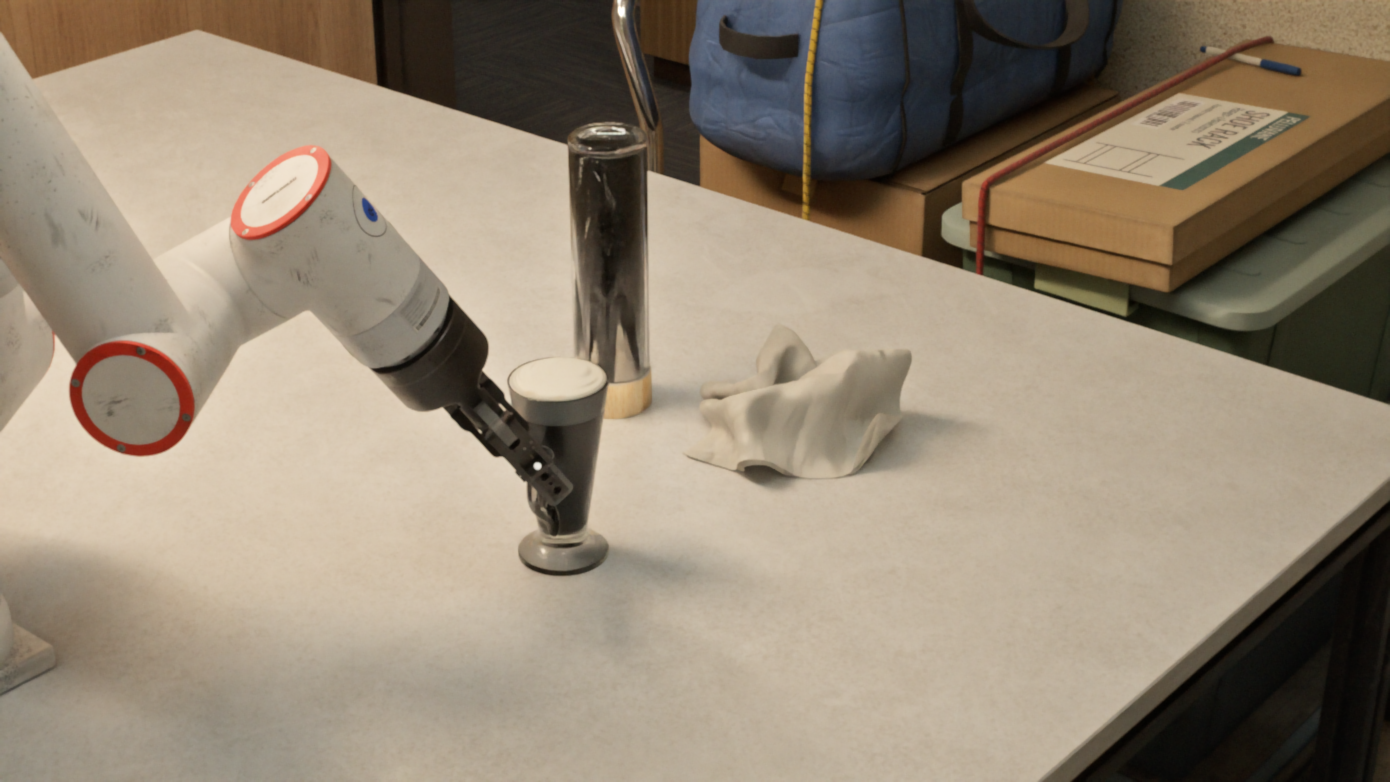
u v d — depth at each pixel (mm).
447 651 1570
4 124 1315
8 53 1327
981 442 1847
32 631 1591
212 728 1487
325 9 3650
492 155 2433
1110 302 2255
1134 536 1712
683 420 1881
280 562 1676
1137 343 2015
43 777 1438
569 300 2096
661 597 1633
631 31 2619
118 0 3325
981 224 2270
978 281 2136
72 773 1442
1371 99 2460
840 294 2109
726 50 2391
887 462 1816
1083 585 1648
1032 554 1688
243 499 1761
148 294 1373
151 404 1374
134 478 1791
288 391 1928
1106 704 1513
